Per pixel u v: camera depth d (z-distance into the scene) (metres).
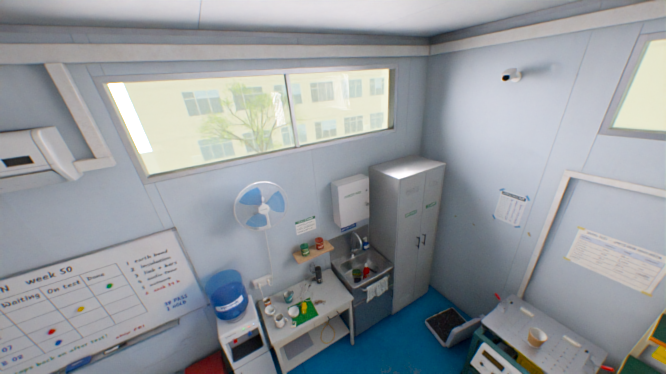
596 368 1.540
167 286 1.792
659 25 1.184
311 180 2.132
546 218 1.818
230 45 1.441
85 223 1.423
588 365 1.559
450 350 2.474
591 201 1.588
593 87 1.435
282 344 2.006
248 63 1.564
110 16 1.044
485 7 1.368
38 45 1.077
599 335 1.758
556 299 1.942
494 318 1.950
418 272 2.836
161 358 1.991
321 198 2.260
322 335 2.498
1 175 1.060
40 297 1.426
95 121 1.292
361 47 1.879
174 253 1.734
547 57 1.576
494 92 1.909
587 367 1.555
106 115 1.306
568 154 1.622
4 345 1.419
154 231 1.628
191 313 1.987
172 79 1.399
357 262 2.709
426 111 2.524
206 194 1.717
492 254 2.325
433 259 3.069
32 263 1.364
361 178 2.267
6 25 1.042
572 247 1.748
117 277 1.599
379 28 1.710
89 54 1.165
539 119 1.706
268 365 2.177
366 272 2.464
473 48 1.938
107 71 1.249
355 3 1.123
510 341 1.776
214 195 1.748
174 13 1.069
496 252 2.283
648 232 1.407
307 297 2.300
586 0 1.362
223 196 1.784
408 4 1.201
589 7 1.361
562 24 1.440
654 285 1.445
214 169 1.689
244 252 2.041
